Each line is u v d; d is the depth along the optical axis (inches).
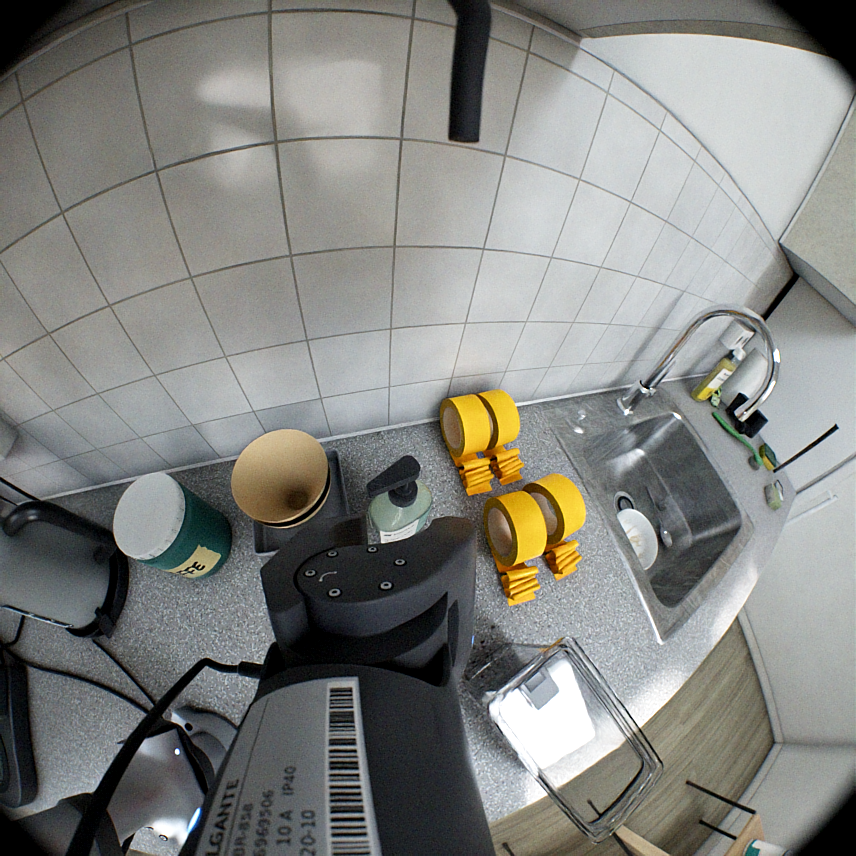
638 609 12.95
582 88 4.82
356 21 2.77
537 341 16.11
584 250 11.19
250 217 6.74
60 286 4.73
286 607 2.59
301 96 4.27
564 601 13.34
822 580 20.50
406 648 2.63
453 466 17.82
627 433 23.65
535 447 19.39
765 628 31.31
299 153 5.68
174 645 9.44
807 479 18.57
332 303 10.57
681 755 22.86
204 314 8.73
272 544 13.56
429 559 3.87
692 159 6.72
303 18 2.36
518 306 13.44
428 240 9.47
